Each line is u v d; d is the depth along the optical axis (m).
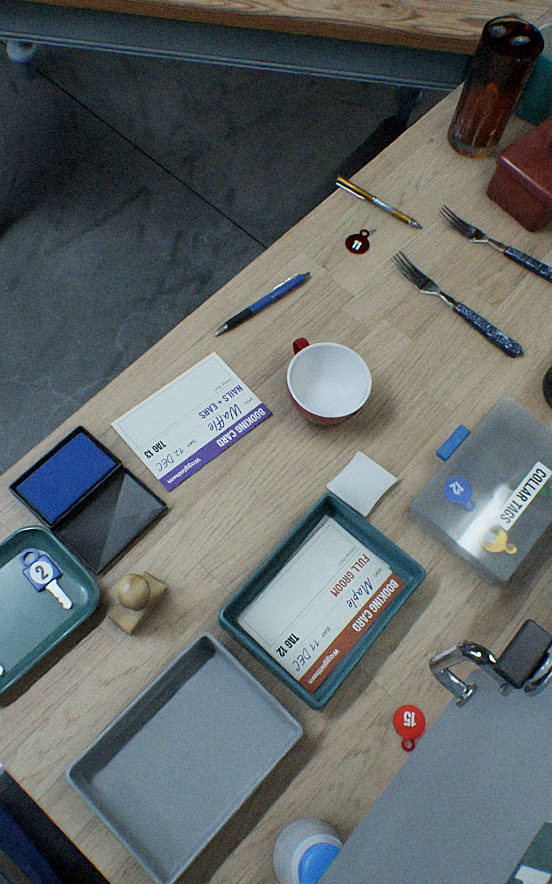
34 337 1.793
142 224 1.960
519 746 0.325
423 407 0.801
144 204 1.988
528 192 0.877
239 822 0.622
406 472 0.768
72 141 2.055
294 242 0.876
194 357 0.801
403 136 0.963
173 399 0.775
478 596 0.721
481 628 0.708
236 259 1.942
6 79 2.127
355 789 0.641
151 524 0.720
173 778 0.626
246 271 0.853
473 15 1.243
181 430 0.762
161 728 0.641
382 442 0.779
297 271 0.859
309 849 0.528
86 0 1.200
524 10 1.260
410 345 0.832
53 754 0.630
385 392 0.804
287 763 0.644
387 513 0.747
